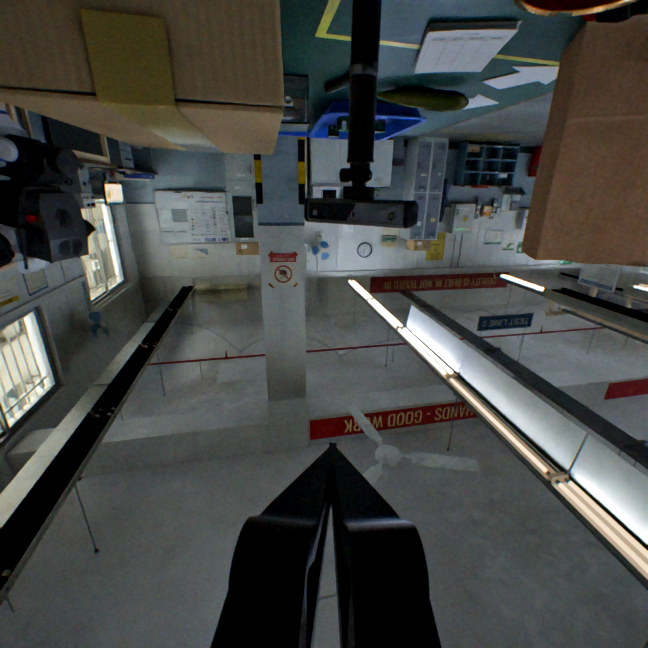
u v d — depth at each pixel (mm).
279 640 73
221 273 6353
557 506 2808
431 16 384
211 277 6299
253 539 88
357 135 386
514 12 372
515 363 4171
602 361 5302
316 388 4418
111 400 2830
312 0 357
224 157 5319
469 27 397
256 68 232
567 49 449
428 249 6708
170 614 2044
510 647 1926
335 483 127
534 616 2071
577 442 2087
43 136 3516
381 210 397
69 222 1533
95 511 2683
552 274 7984
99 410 2630
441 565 2344
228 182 5452
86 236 1622
